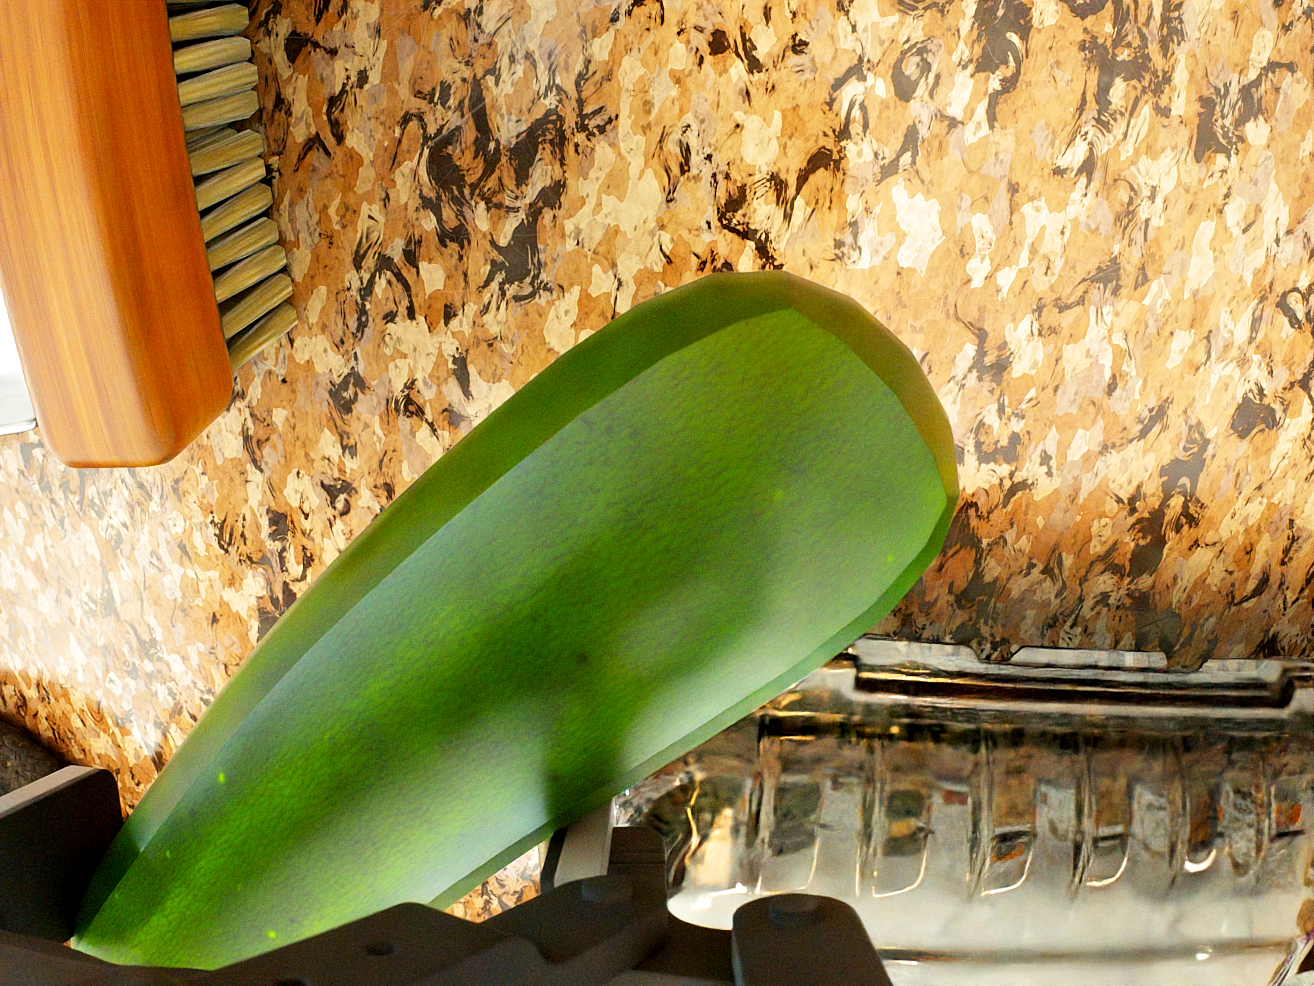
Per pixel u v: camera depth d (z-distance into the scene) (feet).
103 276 0.473
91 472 0.781
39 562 0.846
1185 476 0.639
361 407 0.710
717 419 0.310
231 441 0.742
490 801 0.356
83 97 0.427
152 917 0.369
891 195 0.584
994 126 0.551
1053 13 0.510
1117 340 0.602
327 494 0.752
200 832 0.369
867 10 0.530
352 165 0.621
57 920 0.387
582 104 0.584
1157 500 0.652
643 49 0.562
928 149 0.566
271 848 0.362
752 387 0.310
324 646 0.361
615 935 0.286
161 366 0.510
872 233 0.597
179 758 0.395
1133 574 0.683
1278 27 0.480
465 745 0.346
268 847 0.363
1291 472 0.622
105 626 0.870
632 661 0.331
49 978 0.226
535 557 0.328
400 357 0.686
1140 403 0.620
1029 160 0.557
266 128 0.615
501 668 0.337
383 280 0.659
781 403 0.308
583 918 0.298
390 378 0.695
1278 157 0.521
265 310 0.636
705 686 0.340
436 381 0.691
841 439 0.307
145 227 0.483
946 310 0.614
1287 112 0.505
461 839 0.366
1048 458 0.651
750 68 0.559
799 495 0.309
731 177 0.594
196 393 0.543
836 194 0.589
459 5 0.561
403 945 0.238
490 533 0.337
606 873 0.379
